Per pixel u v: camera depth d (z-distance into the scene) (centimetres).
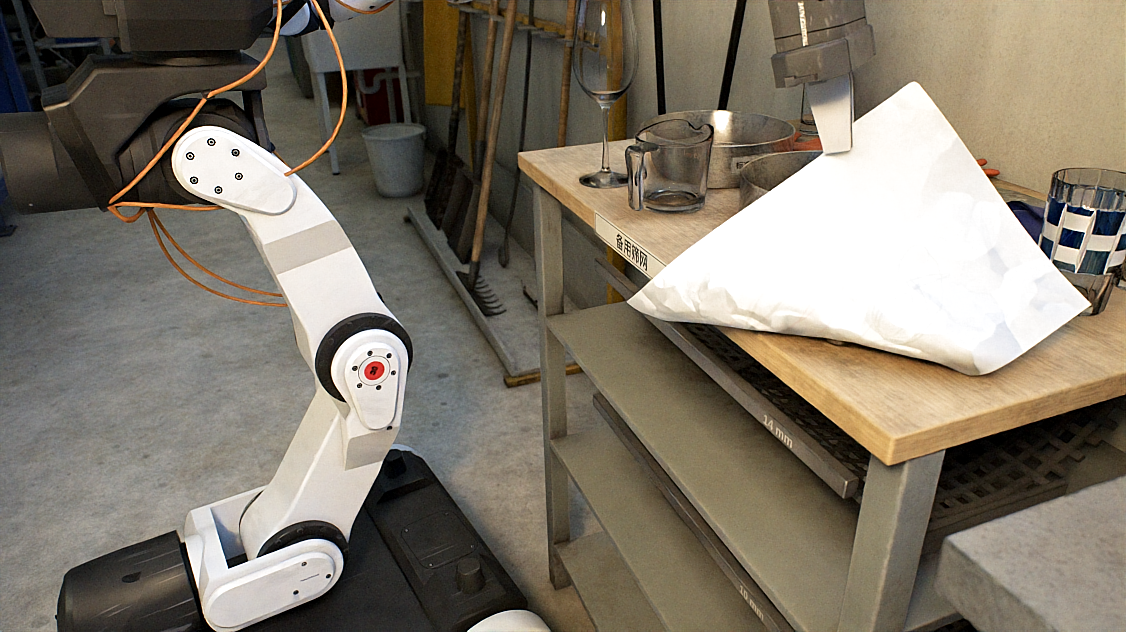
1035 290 58.2
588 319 125.0
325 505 122.0
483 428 203.5
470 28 321.9
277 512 121.0
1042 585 41.0
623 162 111.0
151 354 242.8
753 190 82.1
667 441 95.3
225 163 92.6
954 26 105.2
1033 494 80.7
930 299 57.7
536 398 215.8
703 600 104.0
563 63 216.5
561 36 217.9
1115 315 66.0
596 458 132.0
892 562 57.7
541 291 125.4
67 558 164.2
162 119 91.4
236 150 92.6
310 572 119.6
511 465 189.3
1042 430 86.9
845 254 60.1
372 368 111.8
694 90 170.6
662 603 103.7
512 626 121.2
